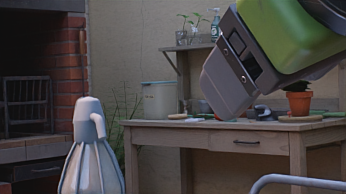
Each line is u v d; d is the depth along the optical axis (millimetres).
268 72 351
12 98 3674
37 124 3509
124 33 4090
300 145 2630
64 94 3337
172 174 3836
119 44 4127
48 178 3456
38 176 3145
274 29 333
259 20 341
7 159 3009
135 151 3370
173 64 3623
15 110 3659
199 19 3465
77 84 3320
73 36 3307
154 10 3893
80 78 3335
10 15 3661
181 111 3519
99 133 906
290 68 338
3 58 3729
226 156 3540
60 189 938
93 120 926
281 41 332
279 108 3173
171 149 3835
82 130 938
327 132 2814
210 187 3630
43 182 3493
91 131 938
